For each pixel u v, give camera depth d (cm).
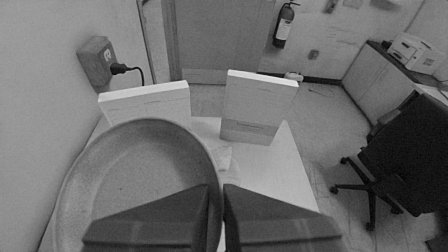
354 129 193.7
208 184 12.1
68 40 36.2
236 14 158.4
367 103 203.0
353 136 185.8
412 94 136.6
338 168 155.7
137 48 76.9
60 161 36.0
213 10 154.2
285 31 177.6
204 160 13.5
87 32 42.6
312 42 204.1
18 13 23.2
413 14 174.4
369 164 109.6
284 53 214.2
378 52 186.0
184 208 5.4
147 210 5.1
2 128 22.9
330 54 216.6
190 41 174.1
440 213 132.3
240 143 50.2
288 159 48.3
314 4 172.1
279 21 174.7
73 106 39.7
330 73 238.8
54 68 33.1
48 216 32.0
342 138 181.8
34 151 29.3
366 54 203.1
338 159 162.6
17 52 24.4
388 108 175.4
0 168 22.5
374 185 102.7
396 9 172.1
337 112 210.7
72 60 38.3
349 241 114.9
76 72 40.0
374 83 192.9
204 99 198.2
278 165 46.7
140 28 78.5
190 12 153.7
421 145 75.0
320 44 206.2
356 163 161.6
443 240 99.5
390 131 88.3
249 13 158.5
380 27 189.2
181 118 35.8
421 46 141.1
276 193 41.4
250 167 45.4
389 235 118.8
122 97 27.4
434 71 160.7
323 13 178.9
